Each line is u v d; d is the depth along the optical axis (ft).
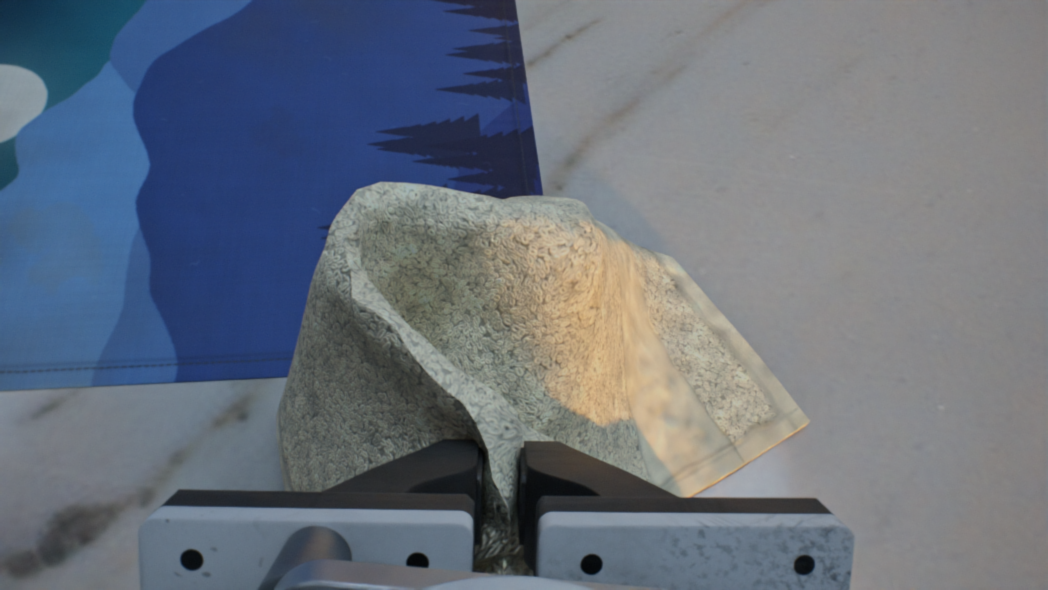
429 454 0.522
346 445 0.669
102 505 0.863
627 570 0.326
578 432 0.761
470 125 1.251
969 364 1.093
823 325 1.105
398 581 0.265
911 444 1.012
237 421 0.935
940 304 1.148
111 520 0.855
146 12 1.325
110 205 1.090
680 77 1.375
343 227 0.621
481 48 1.359
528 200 0.828
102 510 0.860
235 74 1.262
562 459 0.521
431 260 0.691
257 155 1.170
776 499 0.358
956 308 1.147
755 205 1.221
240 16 1.343
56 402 0.924
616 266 0.910
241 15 1.344
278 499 0.336
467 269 0.690
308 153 1.182
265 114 1.219
